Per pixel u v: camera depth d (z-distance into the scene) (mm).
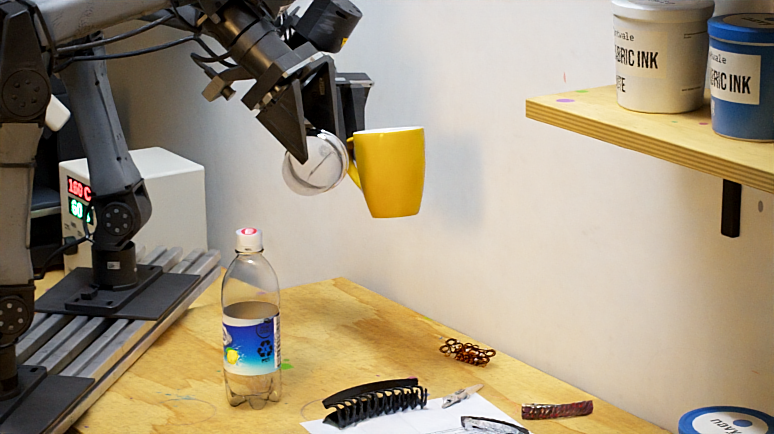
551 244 2493
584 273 2445
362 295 2822
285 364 2553
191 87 3255
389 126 2767
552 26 2420
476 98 2579
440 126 2660
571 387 2467
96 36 2599
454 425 2346
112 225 2635
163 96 3347
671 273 2306
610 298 2410
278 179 3058
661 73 2063
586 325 2459
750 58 1932
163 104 3352
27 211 2249
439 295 2729
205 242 3093
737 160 1892
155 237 3040
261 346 2375
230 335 2378
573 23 2384
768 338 2184
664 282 2319
